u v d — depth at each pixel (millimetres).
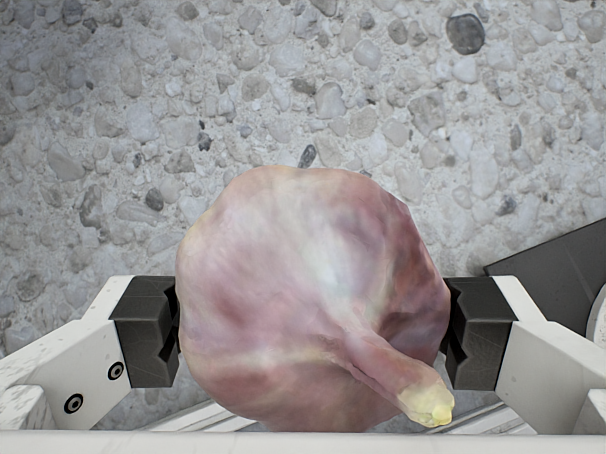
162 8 331
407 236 84
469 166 310
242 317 76
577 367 74
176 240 308
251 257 78
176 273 88
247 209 82
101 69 326
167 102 321
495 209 305
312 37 325
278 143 315
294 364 76
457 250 302
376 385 59
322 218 79
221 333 79
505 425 271
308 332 73
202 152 316
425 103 316
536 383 82
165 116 320
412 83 318
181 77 323
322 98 319
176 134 318
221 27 328
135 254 308
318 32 325
